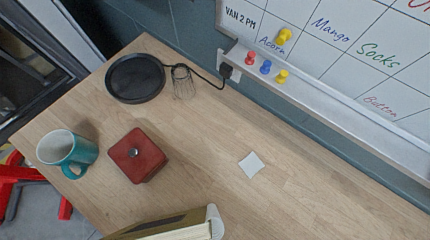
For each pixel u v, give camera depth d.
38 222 1.136
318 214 0.436
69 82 1.566
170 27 0.526
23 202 1.174
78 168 0.439
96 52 0.603
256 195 0.445
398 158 0.298
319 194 0.454
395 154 0.301
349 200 0.452
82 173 0.406
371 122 0.322
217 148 0.486
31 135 0.474
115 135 0.485
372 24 0.221
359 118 0.324
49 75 1.548
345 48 0.262
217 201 0.436
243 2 0.305
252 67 0.355
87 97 0.524
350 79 0.293
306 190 0.456
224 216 0.424
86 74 0.680
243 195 0.444
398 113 0.287
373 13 0.213
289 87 0.342
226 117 0.522
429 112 0.258
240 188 0.450
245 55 0.366
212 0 0.359
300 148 0.498
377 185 0.470
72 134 0.384
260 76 0.348
